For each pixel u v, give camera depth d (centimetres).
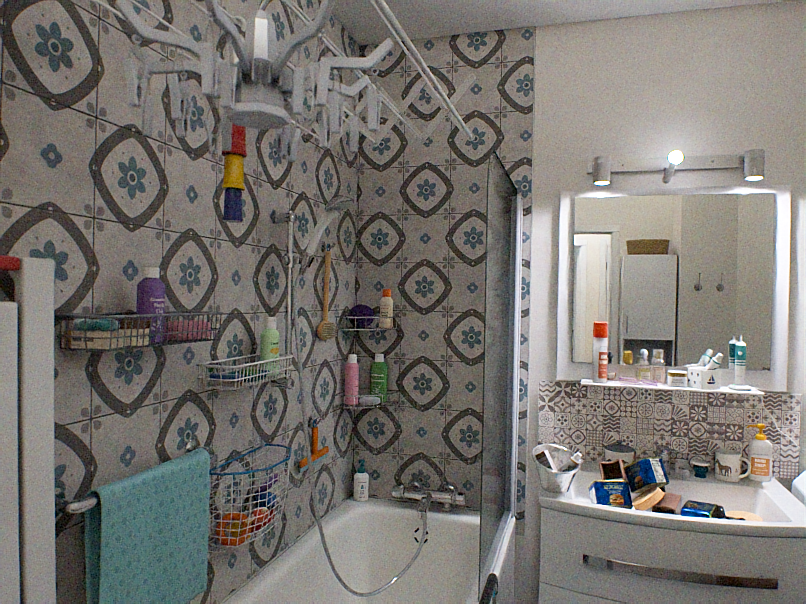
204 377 149.1
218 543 154.7
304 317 202.8
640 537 166.8
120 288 121.0
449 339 235.8
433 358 237.7
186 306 141.7
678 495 186.9
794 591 158.5
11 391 91.8
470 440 233.2
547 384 224.5
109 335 104.9
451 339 235.5
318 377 214.7
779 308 200.2
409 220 240.7
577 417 221.2
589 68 220.6
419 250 239.4
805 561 158.4
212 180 150.6
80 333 104.9
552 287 224.7
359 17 222.0
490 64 230.8
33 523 95.4
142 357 127.6
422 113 239.0
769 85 202.7
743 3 203.8
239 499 165.6
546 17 218.8
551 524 178.9
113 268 119.1
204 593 150.4
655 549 165.3
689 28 210.3
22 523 94.0
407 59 240.9
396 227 242.3
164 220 133.5
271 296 180.9
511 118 228.4
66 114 107.0
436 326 237.3
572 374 220.6
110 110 117.2
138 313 120.2
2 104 94.9
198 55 78.4
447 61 235.9
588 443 220.0
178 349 139.2
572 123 222.5
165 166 133.4
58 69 105.1
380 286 244.4
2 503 90.2
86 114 111.6
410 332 240.5
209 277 150.3
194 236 144.1
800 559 158.4
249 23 82.8
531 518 227.0
